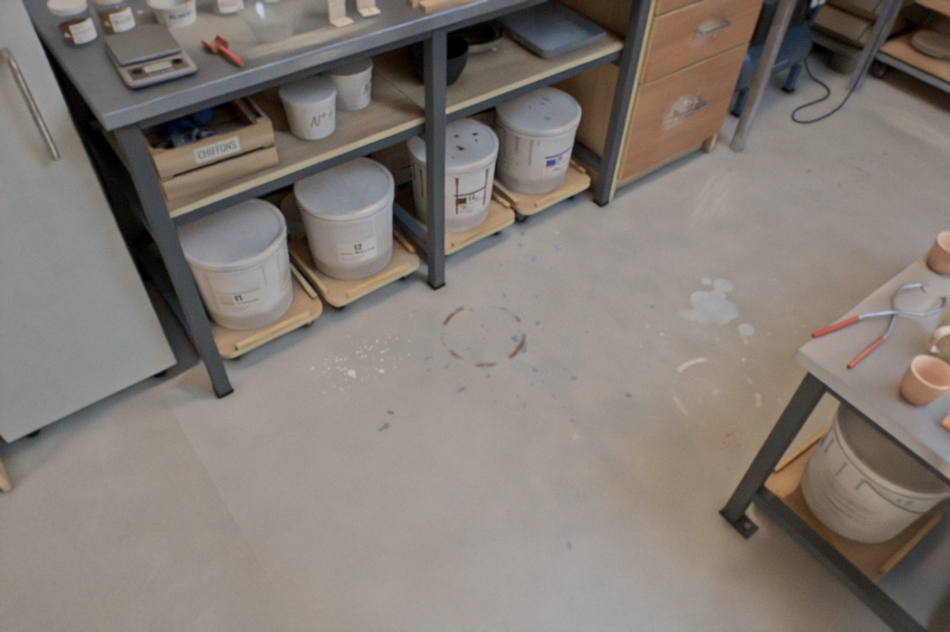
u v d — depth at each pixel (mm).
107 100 1284
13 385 1652
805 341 2159
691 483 1815
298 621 1547
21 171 1372
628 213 2543
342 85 1769
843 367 1286
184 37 1453
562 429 1912
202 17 1515
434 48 1655
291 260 2313
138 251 2087
